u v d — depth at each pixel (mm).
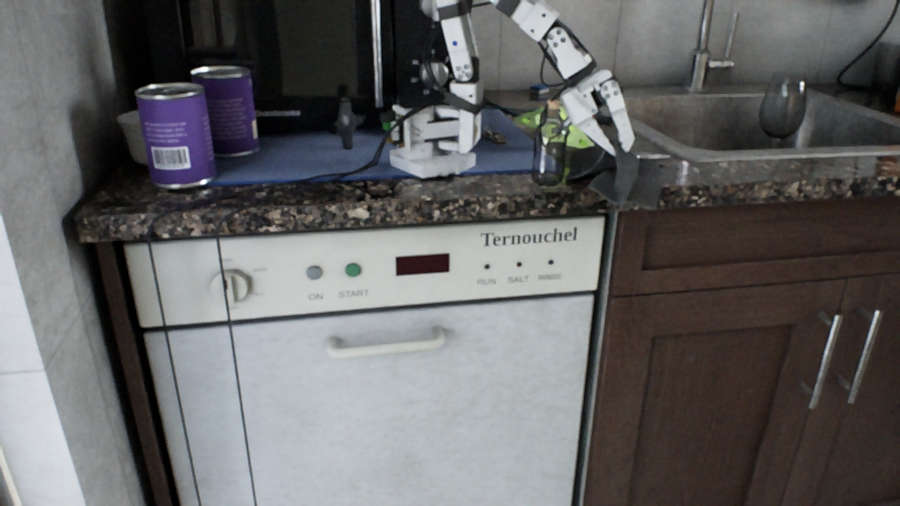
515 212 785
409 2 917
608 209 808
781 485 1148
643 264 910
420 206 758
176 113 728
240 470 917
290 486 946
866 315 990
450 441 970
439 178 826
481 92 830
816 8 1420
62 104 708
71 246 713
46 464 666
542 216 853
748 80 1459
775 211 907
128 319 788
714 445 1083
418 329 881
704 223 901
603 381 971
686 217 883
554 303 907
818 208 919
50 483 676
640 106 1300
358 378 894
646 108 1304
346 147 927
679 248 910
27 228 608
